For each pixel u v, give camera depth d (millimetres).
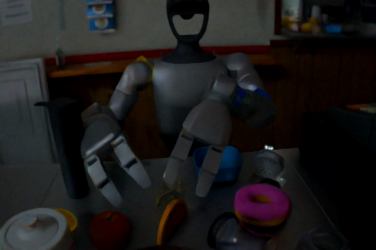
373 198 437
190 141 551
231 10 1783
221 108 578
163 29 1796
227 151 708
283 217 506
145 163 735
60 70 1650
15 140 1674
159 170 705
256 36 1852
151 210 573
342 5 4761
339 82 2006
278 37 1863
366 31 1812
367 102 2081
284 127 2099
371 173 450
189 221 542
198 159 702
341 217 521
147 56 1832
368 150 503
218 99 583
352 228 491
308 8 4709
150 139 2038
